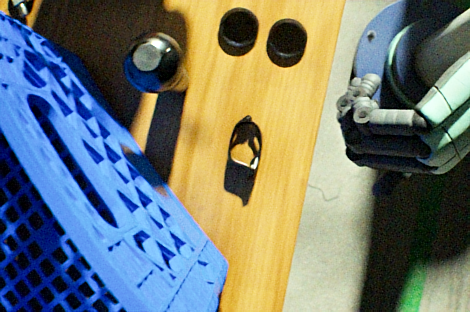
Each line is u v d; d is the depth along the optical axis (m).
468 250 1.482
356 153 0.314
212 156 0.522
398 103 1.417
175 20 0.523
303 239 1.382
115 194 0.324
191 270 0.378
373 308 1.409
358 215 1.419
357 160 0.318
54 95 0.335
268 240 0.528
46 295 0.468
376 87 0.308
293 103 0.544
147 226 0.344
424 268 1.449
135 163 0.443
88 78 0.473
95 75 0.500
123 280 0.239
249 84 0.536
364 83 0.307
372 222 1.426
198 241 0.460
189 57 0.524
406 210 1.450
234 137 0.528
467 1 1.539
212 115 0.525
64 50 0.442
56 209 0.233
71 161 0.488
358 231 1.416
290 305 1.360
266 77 0.540
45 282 0.457
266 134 0.536
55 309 0.469
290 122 0.542
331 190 1.409
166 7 0.522
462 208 1.487
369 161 0.316
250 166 0.509
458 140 0.287
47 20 0.491
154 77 0.386
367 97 0.303
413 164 0.303
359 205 1.422
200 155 0.520
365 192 1.428
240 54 0.536
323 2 0.559
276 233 0.530
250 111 0.534
